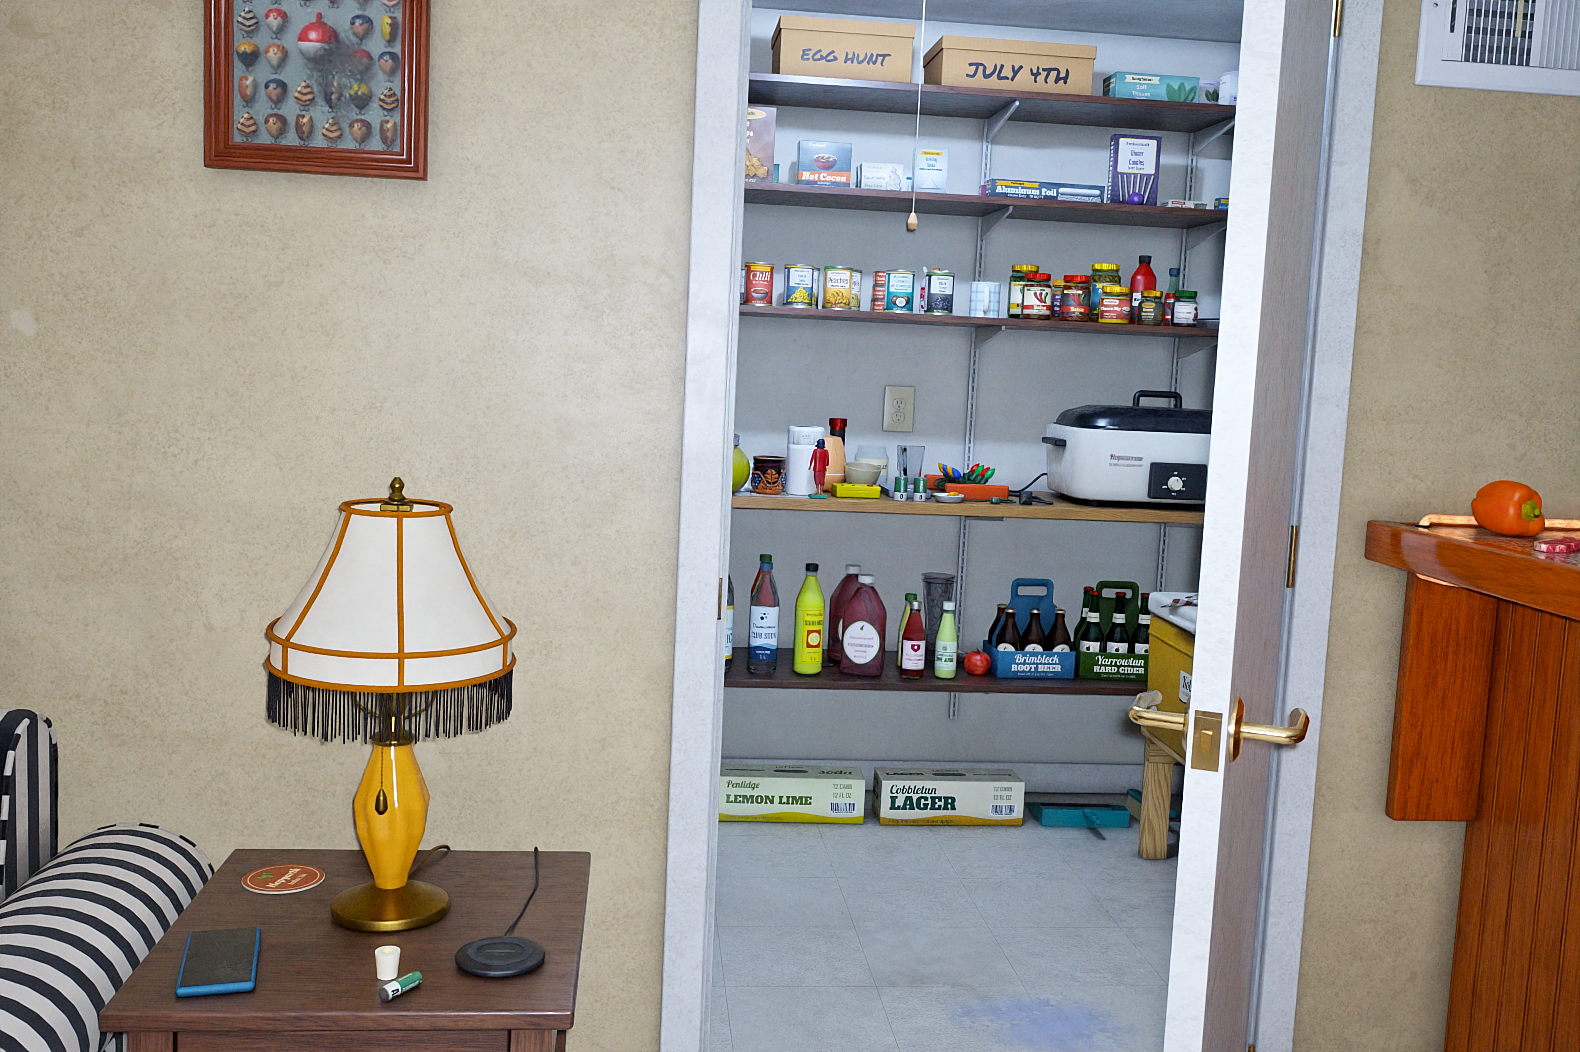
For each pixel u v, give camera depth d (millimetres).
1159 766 3728
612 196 1918
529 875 1826
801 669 3797
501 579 1959
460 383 1924
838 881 3490
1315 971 2154
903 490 3703
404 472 1929
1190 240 4115
